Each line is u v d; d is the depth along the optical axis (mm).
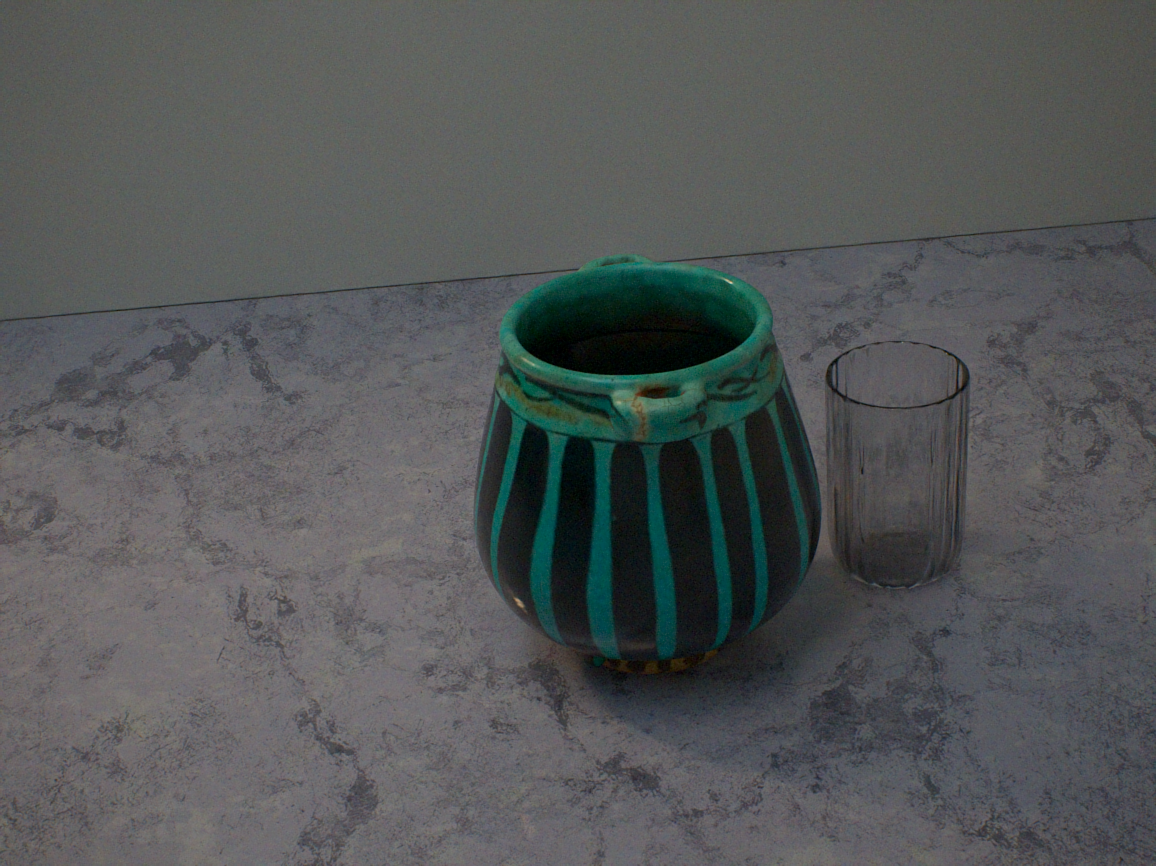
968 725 1042
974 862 965
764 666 1088
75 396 1347
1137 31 1400
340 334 1393
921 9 1382
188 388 1347
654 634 1026
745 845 982
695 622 1025
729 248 1448
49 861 999
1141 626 1097
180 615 1151
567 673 1092
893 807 997
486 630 1125
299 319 1412
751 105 1403
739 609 1030
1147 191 1451
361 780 1034
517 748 1046
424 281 1442
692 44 1382
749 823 994
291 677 1102
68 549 1208
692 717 1058
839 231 1448
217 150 1391
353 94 1381
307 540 1202
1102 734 1031
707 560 1013
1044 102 1417
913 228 1451
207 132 1385
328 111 1384
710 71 1391
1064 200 1449
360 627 1134
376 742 1056
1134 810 987
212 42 1359
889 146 1423
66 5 1341
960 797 1000
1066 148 1433
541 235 1433
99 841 1009
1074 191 1447
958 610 1117
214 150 1391
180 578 1179
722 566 1016
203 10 1349
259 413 1317
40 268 1418
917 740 1035
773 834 987
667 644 1032
